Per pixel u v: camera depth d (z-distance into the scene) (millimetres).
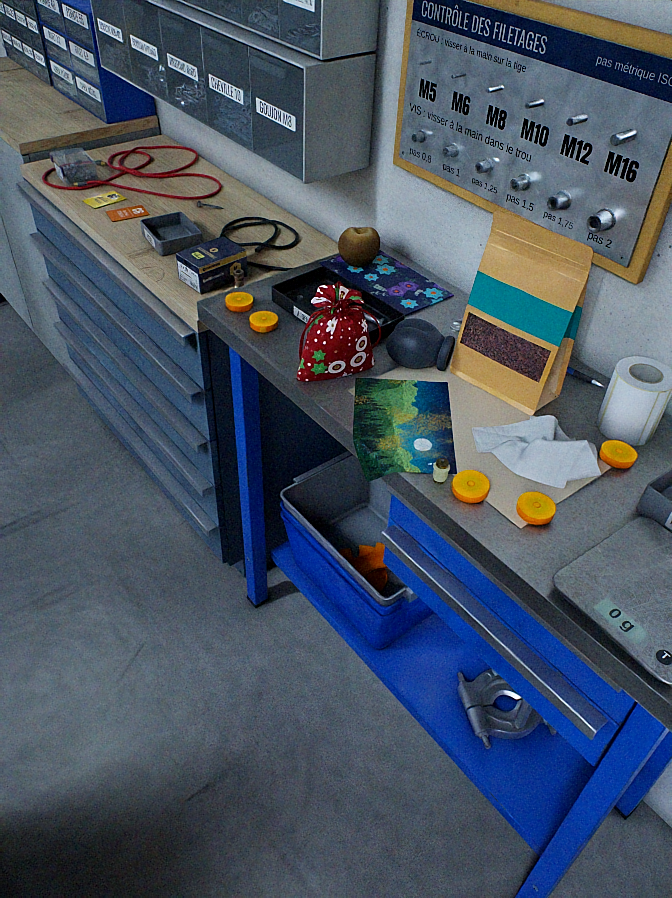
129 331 1668
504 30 1067
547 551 925
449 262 1395
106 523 2113
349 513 1815
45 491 2196
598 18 958
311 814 1543
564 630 868
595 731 931
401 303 1344
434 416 1108
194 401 1578
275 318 1270
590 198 1067
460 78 1164
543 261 1030
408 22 1207
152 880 1440
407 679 1561
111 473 2263
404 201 1426
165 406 1699
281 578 1992
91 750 1625
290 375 1175
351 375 1181
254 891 1432
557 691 970
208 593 1947
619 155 1005
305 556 1676
